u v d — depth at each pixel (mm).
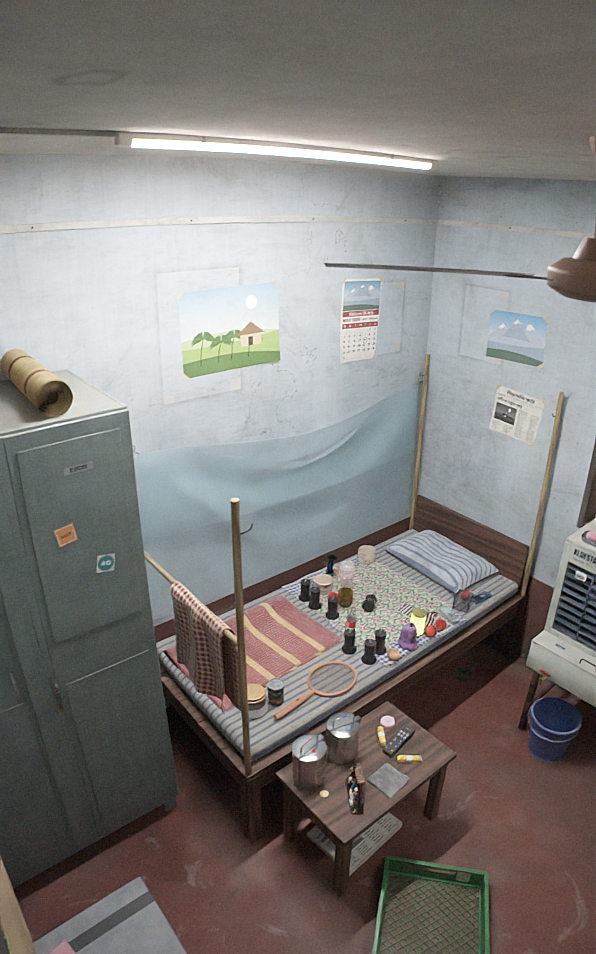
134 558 1967
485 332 3174
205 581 2985
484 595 3197
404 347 3379
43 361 2126
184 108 1056
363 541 3710
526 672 3390
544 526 3187
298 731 2393
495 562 3447
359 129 1338
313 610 3078
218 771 2735
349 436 3322
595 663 2520
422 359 3515
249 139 1604
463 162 2117
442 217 3184
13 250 1928
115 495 1847
